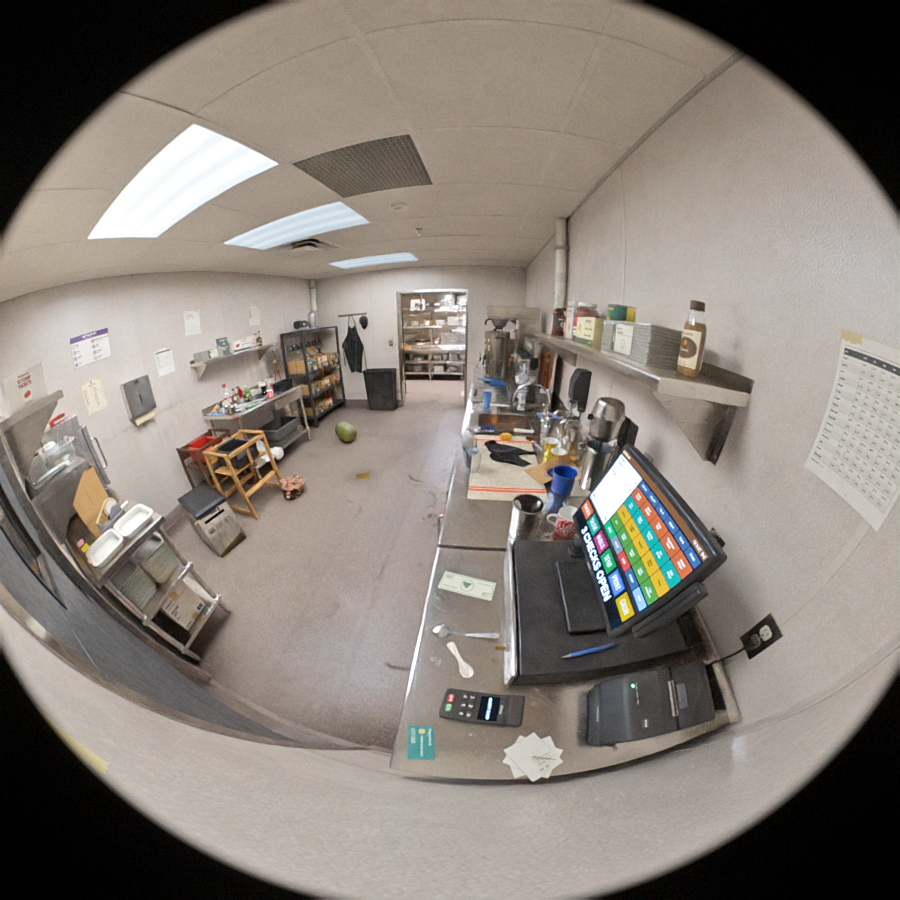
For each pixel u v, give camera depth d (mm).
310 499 2439
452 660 512
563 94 306
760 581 305
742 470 433
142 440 1504
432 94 367
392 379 4517
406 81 287
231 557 1643
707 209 361
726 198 274
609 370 1239
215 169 459
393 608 1471
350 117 441
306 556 1793
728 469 482
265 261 2204
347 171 869
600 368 1350
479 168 940
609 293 1145
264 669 931
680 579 283
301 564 1715
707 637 374
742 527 405
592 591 556
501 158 823
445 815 91
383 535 2071
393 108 430
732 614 349
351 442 3607
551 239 2104
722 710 196
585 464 891
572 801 104
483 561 813
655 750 206
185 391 1996
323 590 1537
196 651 858
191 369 2031
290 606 1375
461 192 1255
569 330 1292
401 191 1207
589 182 921
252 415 3122
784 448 308
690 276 547
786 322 262
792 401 283
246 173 601
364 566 1769
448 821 76
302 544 1900
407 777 255
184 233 885
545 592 586
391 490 2635
